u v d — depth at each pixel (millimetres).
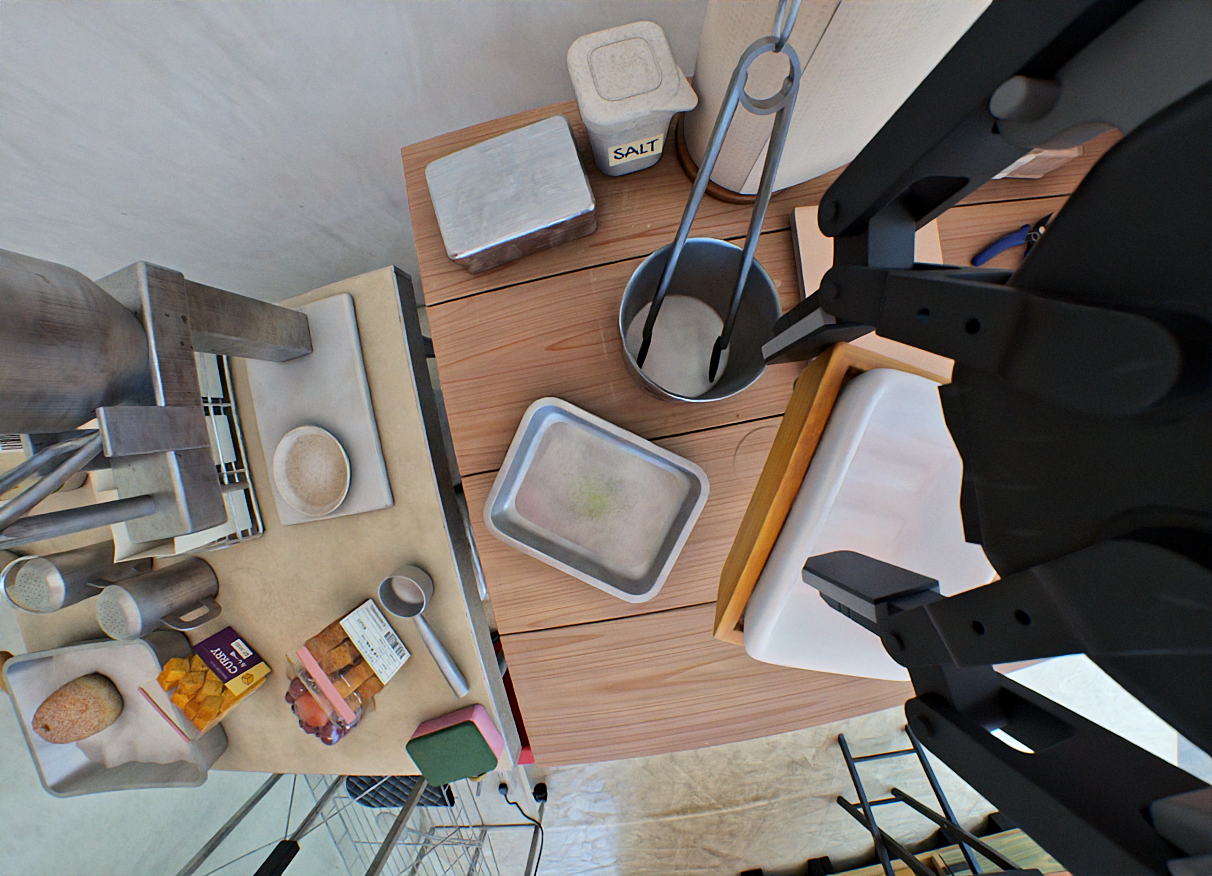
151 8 224
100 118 280
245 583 376
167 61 258
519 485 347
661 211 328
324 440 342
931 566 128
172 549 312
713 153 161
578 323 339
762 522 123
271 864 450
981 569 114
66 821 433
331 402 343
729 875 1142
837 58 170
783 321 114
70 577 302
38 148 286
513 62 370
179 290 210
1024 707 62
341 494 340
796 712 357
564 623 361
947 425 61
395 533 362
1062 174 305
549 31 338
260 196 451
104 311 157
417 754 345
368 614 351
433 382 1059
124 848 467
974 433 55
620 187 328
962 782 1076
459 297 344
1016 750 52
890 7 139
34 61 239
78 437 165
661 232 330
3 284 125
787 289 328
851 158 295
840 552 120
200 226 457
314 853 721
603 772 1125
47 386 138
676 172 325
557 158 285
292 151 401
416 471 356
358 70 324
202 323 232
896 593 85
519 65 375
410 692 375
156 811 505
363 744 384
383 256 714
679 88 240
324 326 338
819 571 108
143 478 196
